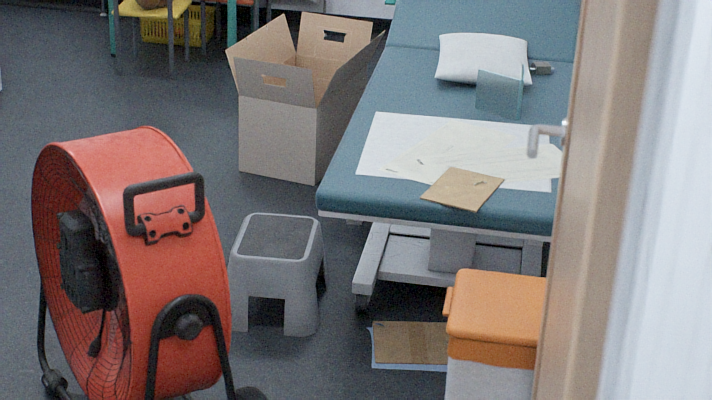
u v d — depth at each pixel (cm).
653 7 112.8
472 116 337.8
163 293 244.5
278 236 335.8
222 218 393.2
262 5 582.9
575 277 135.5
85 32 567.9
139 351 244.9
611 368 120.3
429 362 318.9
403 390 307.2
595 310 127.8
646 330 111.6
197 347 253.3
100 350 275.0
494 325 243.8
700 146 102.6
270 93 409.4
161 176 252.6
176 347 249.9
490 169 303.7
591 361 130.6
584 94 174.8
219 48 554.3
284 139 416.0
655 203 107.3
